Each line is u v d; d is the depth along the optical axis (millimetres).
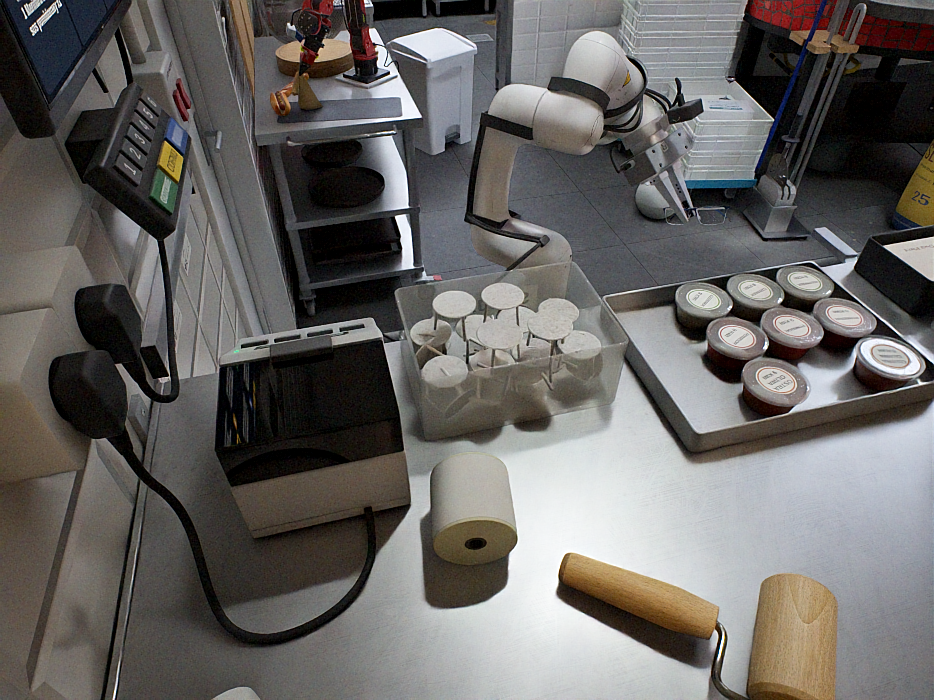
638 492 542
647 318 715
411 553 499
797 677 381
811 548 501
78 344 382
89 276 418
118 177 512
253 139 2232
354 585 472
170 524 520
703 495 539
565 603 468
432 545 504
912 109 3774
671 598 436
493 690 422
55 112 410
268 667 434
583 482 550
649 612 438
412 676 429
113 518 505
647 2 3349
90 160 523
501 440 586
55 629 391
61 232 503
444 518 459
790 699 378
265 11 2656
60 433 340
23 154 462
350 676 429
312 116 2244
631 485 547
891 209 3457
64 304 373
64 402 339
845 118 3673
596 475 555
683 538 508
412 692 422
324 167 2762
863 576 482
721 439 566
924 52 2935
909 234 777
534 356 597
